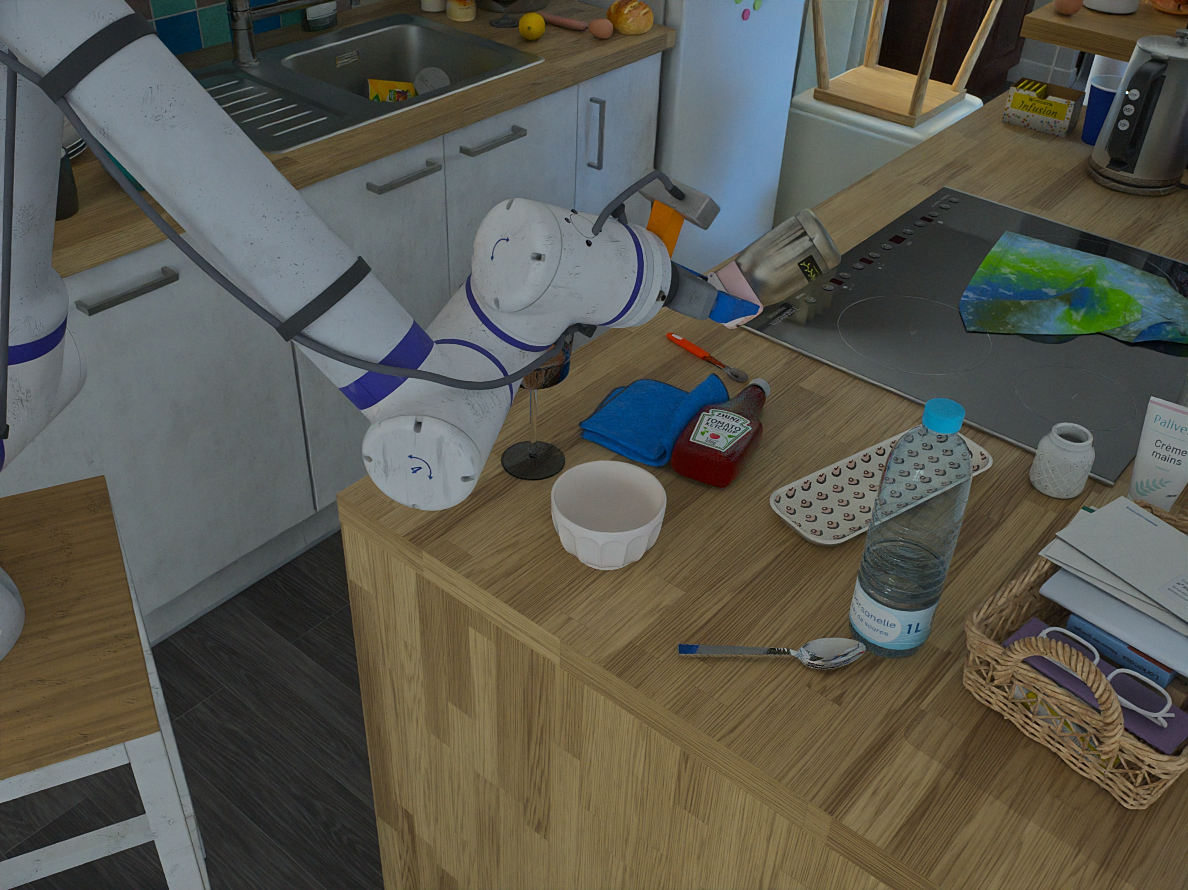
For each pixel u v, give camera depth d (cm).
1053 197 202.7
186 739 214.4
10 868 177.4
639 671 111.9
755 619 118.0
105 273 183.2
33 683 121.4
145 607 218.5
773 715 108.2
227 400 213.2
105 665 123.7
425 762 147.8
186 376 203.7
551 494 121.0
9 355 119.0
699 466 133.0
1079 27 221.3
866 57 357.6
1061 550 114.8
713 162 306.8
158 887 190.6
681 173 296.9
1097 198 202.9
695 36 277.2
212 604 240.4
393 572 131.0
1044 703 103.4
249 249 90.3
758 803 105.6
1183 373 157.6
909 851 97.1
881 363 156.9
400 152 221.3
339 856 196.2
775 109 320.7
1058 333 164.6
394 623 136.3
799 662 113.6
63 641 126.2
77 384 134.3
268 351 216.0
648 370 154.2
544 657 118.3
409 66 269.1
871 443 142.9
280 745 214.0
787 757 104.4
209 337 204.1
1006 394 152.0
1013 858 97.0
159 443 205.2
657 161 294.7
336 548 257.1
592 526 126.9
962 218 193.8
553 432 142.3
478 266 103.5
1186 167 210.3
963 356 159.1
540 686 121.3
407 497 98.6
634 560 121.7
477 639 125.4
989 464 136.7
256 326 211.4
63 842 181.2
